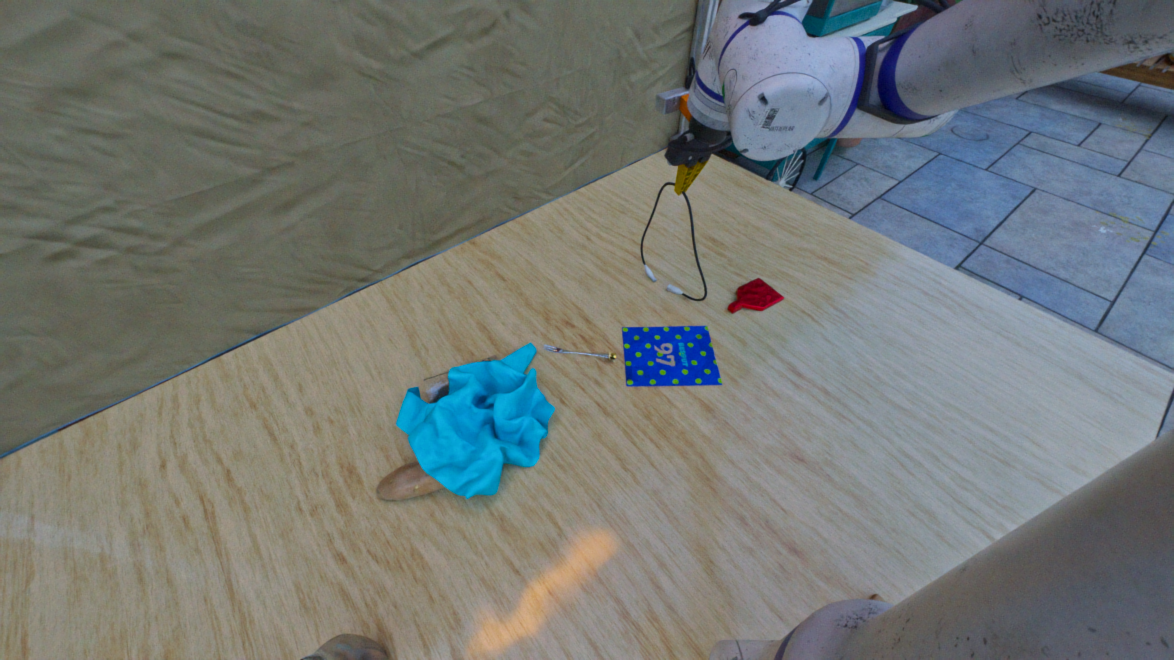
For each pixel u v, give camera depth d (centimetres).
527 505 66.2
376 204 88.6
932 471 69.1
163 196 65.7
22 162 54.8
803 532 63.3
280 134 70.7
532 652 54.3
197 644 55.1
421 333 89.2
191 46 58.3
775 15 44.9
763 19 44.4
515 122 98.0
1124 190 249.1
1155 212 234.7
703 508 65.6
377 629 56.0
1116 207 238.0
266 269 81.7
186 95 60.7
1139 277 201.0
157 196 65.3
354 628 56.1
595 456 71.3
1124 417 75.0
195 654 54.4
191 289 76.0
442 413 67.0
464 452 66.0
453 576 59.9
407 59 76.0
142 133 60.0
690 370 82.3
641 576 59.7
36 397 70.6
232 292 80.7
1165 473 10.7
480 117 92.0
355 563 61.1
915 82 37.3
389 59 74.2
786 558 61.0
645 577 59.6
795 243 107.4
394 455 71.7
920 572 59.7
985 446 71.7
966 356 84.0
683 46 118.6
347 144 78.3
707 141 63.6
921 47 36.0
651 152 136.6
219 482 69.0
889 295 95.1
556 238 109.6
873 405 77.1
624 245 107.5
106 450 72.7
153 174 63.4
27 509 66.4
